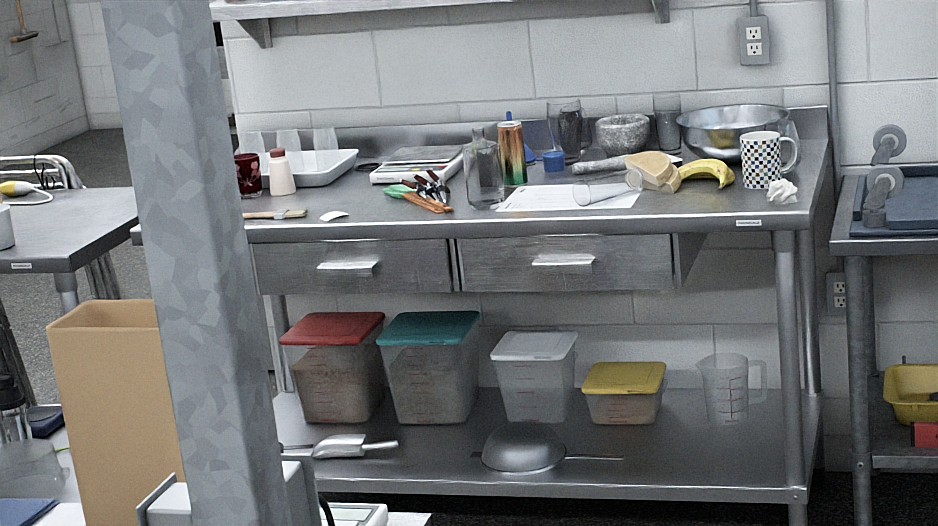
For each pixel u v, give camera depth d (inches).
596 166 138.98
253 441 48.08
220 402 47.34
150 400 72.64
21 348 219.78
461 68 151.78
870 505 131.77
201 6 45.28
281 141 158.41
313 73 156.15
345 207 136.98
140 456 73.75
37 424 160.40
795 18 141.68
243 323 47.56
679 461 137.30
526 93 150.79
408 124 154.45
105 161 343.34
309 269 134.62
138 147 45.35
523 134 151.18
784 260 123.97
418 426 151.36
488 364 161.03
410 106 154.45
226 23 157.00
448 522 152.17
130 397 72.85
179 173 45.25
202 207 45.40
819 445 150.11
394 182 143.51
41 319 232.40
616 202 128.94
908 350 148.53
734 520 146.30
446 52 151.68
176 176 45.31
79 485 75.25
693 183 132.44
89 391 73.40
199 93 45.05
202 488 48.51
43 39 365.02
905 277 146.41
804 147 140.90
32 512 80.37
